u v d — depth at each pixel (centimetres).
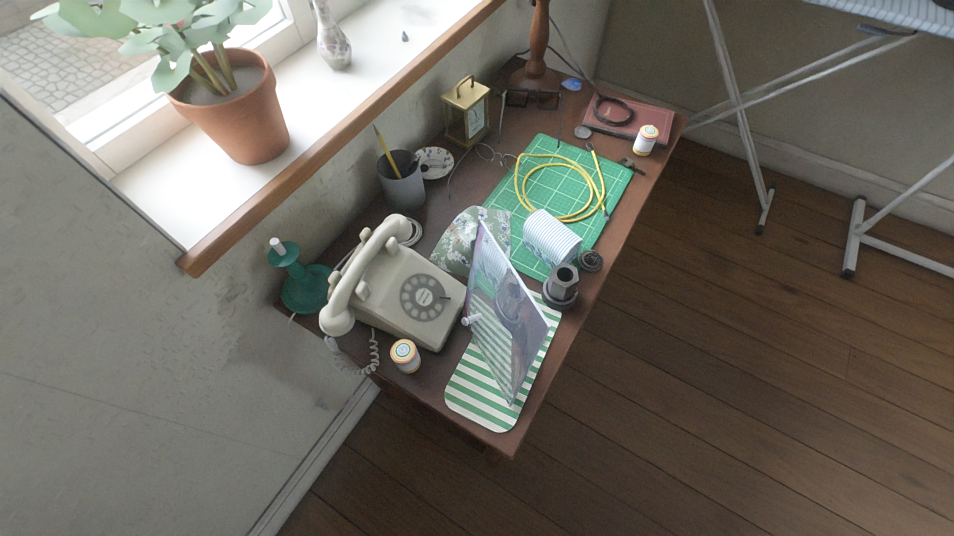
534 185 88.5
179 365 64.7
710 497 125.1
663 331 153.3
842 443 133.3
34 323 45.1
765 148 190.1
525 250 79.8
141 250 51.7
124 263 50.6
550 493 125.4
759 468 129.4
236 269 66.0
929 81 144.9
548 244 73.4
